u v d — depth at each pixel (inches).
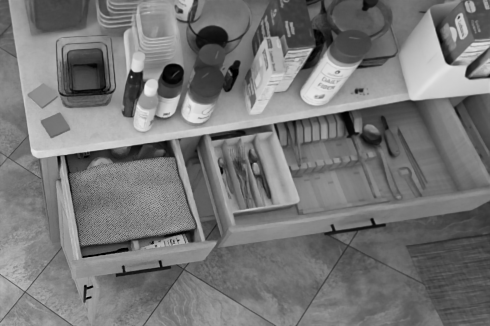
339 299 88.34
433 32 55.84
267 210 61.46
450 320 86.62
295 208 62.11
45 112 60.13
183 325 86.99
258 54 56.07
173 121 59.32
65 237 76.62
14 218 95.39
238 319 87.25
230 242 59.83
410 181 62.97
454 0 61.44
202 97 55.36
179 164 61.46
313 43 54.02
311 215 56.76
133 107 57.49
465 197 57.73
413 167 63.67
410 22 63.36
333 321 86.90
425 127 65.82
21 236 93.94
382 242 92.17
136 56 52.15
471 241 91.76
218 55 55.46
